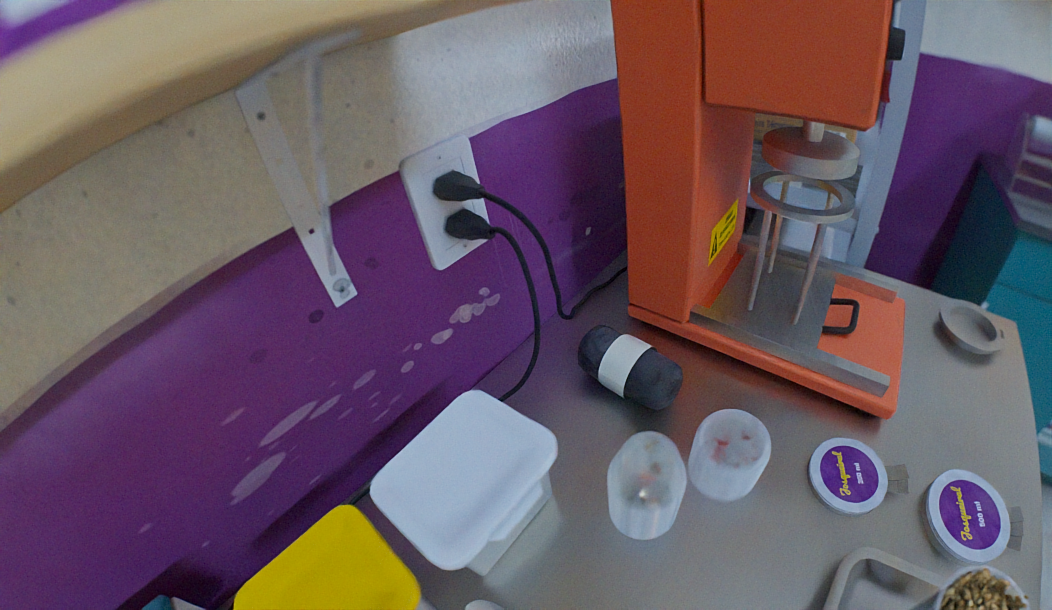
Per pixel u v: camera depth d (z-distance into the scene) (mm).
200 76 82
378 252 338
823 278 470
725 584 262
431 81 319
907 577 207
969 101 824
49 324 152
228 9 68
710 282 488
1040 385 643
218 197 223
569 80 448
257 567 314
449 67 326
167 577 237
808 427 355
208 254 229
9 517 130
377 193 319
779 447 347
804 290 386
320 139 169
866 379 331
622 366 396
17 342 136
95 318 176
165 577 236
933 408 326
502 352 519
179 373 230
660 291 456
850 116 228
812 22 209
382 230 334
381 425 399
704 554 285
